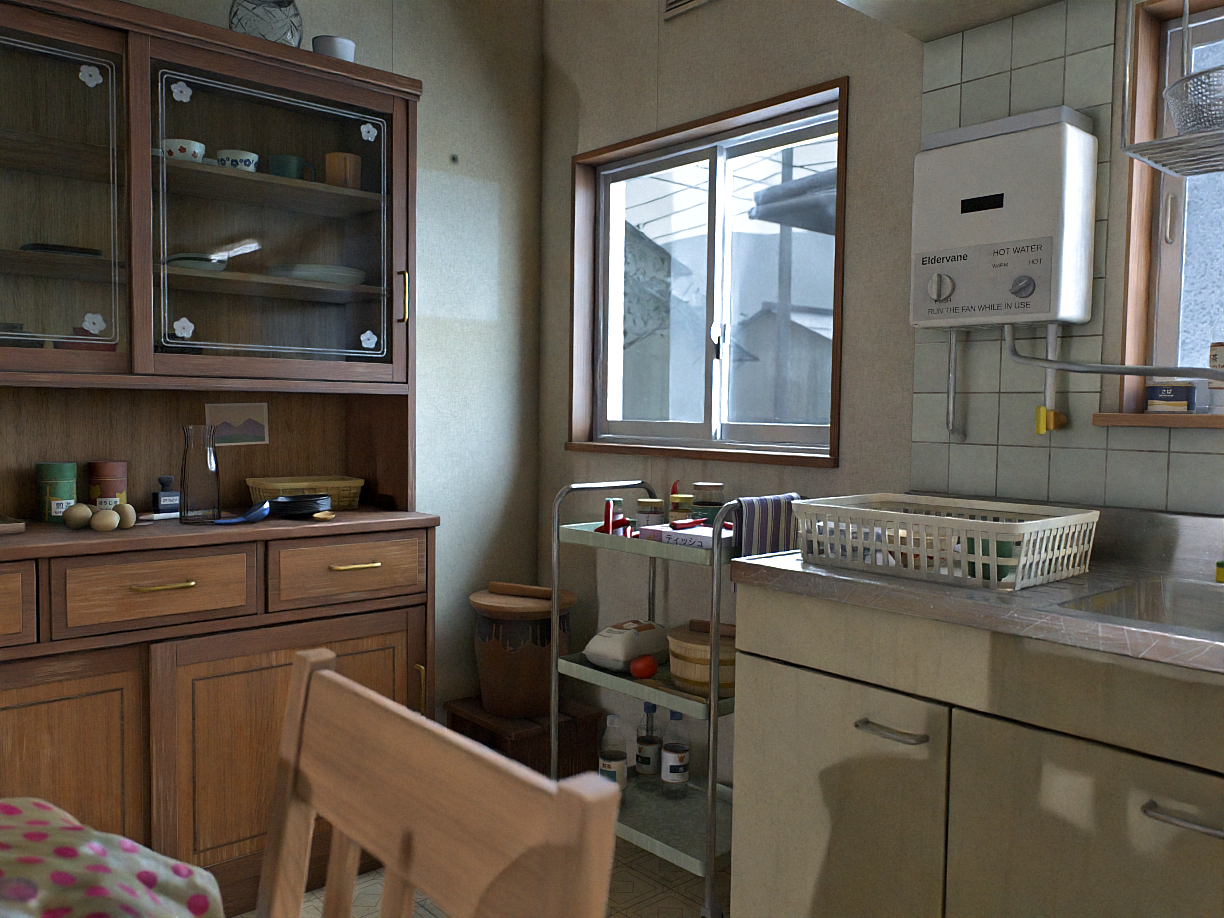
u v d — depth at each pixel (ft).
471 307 9.081
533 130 9.447
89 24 5.980
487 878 1.931
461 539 9.136
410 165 7.379
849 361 6.915
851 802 4.876
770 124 7.684
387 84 7.173
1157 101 5.641
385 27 8.367
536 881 1.815
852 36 6.828
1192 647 3.648
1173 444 5.331
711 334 8.180
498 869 1.907
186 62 6.295
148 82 6.151
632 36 8.514
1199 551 5.171
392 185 7.313
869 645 4.781
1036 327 5.882
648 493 8.140
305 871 2.669
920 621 4.568
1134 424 5.383
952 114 6.256
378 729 2.325
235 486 7.679
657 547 6.634
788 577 5.073
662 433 8.744
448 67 8.793
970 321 5.754
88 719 5.916
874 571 5.072
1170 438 5.341
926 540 4.908
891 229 6.634
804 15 7.132
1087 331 5.658
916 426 6.507
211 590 6.244
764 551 6.508
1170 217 5.619
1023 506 5.450
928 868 4.562
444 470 8.977
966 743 4.401
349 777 2.406
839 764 4.925
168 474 7.341
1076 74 5.668
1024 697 4.200
